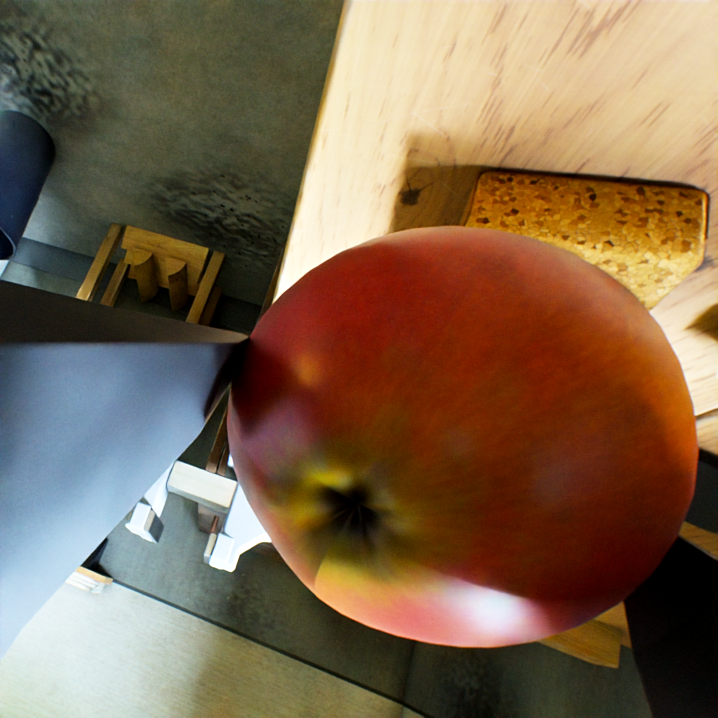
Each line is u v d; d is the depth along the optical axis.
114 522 0.075
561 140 0.170
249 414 0.085
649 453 0.064
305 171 0.222
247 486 0.084
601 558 0.065
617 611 0.655
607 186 0.173
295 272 0.284
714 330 0.215
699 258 0.158
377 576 0.071
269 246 1.728
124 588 1.766
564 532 0.063
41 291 0.055
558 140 0.171
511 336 0.066
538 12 0.142
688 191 0.166
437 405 0.064
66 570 0.068
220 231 1.753
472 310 0.068
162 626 1.716
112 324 0.054
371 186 0.215
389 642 1.642
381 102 0.181
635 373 0.065
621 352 0.066
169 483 0.668
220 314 2.075
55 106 1.521
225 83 1.248
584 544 0.064
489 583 0.065
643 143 0.162
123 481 0.069
